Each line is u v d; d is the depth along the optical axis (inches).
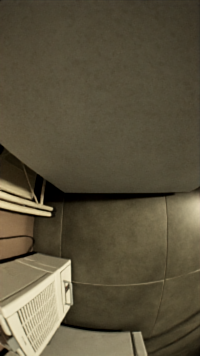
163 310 14.56
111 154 10.18
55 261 18.09
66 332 10.81
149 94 4.44
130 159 10.87
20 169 15.21
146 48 2.21
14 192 13.91
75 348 6.12
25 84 3.55
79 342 8.15
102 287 18.85
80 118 6.30
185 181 15.95
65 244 22.60
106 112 5.87
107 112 5.87
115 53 2.64
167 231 21.85
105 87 4.33
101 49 2.49
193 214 22.22
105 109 5.66
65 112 5.78
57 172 14.14
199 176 13.68
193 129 6.03
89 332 11.88
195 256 18.71
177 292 16.06
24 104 4.71
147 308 15.59
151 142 8.19
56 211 25.14
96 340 9.23
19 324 3.24
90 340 9.13
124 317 15.16
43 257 19.01
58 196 26.26
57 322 8.86
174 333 9.37
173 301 15.19
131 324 13.93
